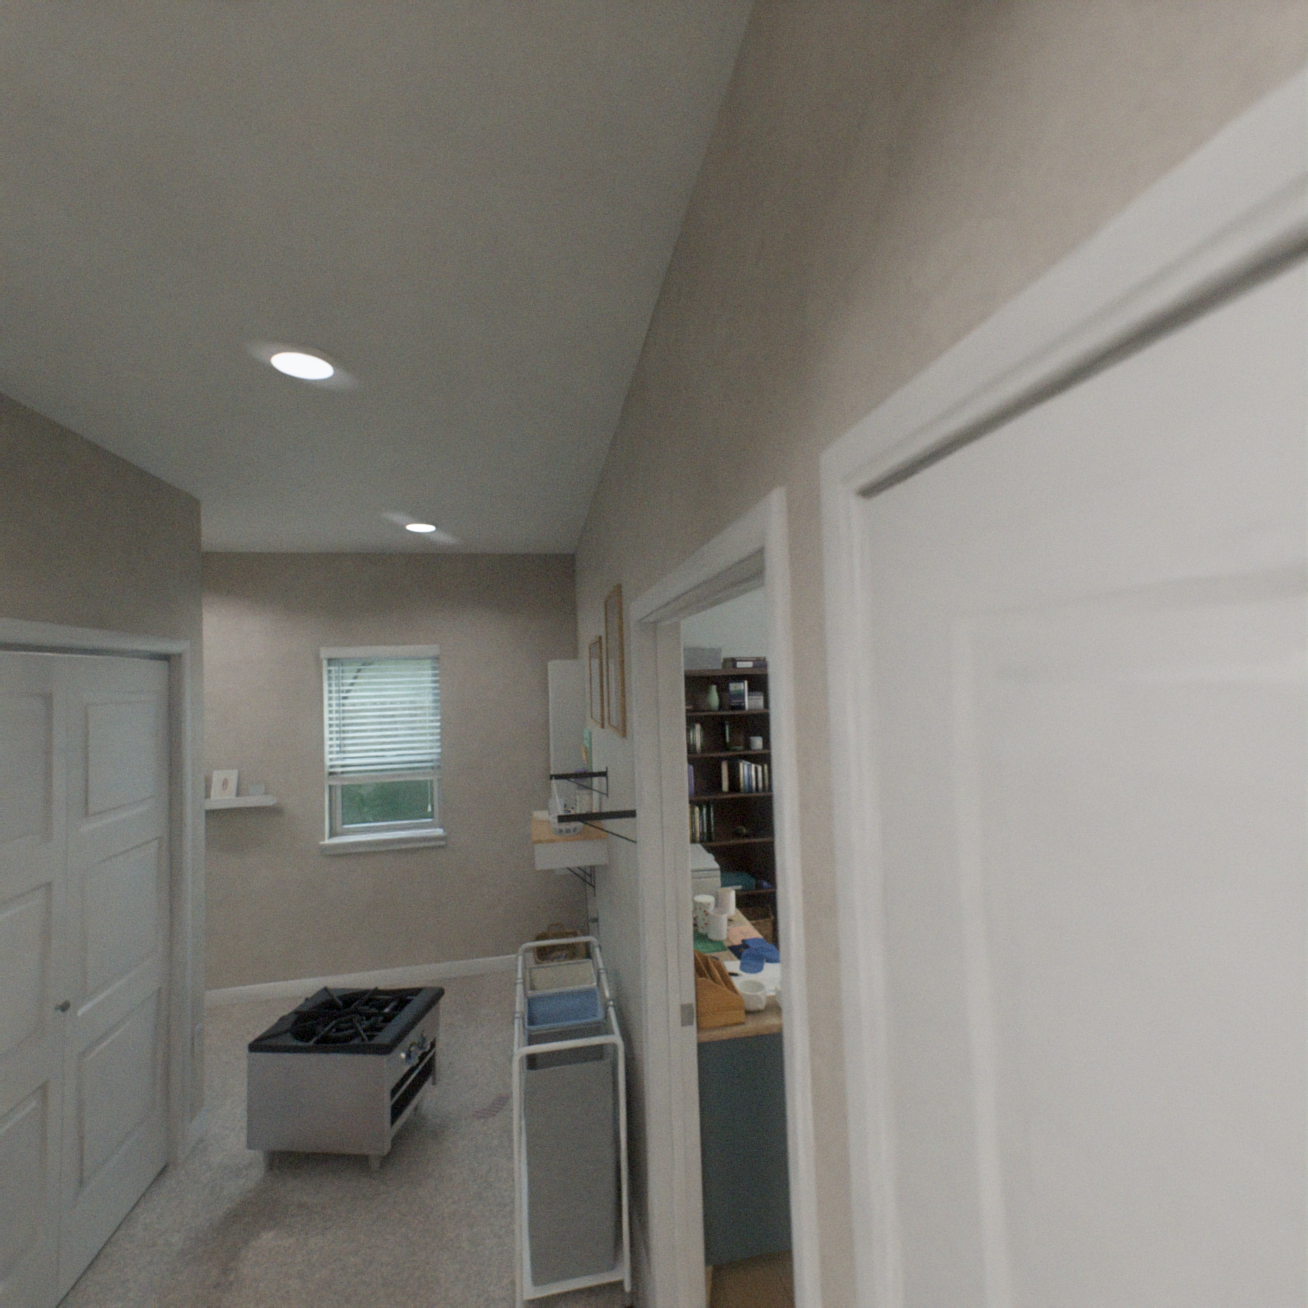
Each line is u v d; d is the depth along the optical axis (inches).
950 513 19.32
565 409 83.12
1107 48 14.11
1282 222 10.63
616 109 40.10
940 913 20.35
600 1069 79.37
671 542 56.78
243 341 65.20
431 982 165.86
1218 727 12.16
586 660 147.99
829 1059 28.52
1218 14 11.97
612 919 109.80
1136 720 13.74
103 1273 88.39
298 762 164.10
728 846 182.07
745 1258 85.80
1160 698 13.22
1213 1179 12.64
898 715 22.30
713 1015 80.47
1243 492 11.57
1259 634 11.70
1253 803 11.64
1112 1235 14.88
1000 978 18.37
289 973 162.24
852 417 24.91
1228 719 11.99
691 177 45.57
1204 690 12.38
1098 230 14.31
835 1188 28.41
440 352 68.10
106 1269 88.95
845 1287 27.83
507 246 52.03
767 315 33.26
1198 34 12.30
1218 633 12.37
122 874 96.04
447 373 72.69
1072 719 15.32
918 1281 22.40
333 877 164.67
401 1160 105.18
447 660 171.26
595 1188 78.77
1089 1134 15.34
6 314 60.24
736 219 37.66
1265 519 11.25
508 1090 121.44
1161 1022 13.48
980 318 17.92
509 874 172.29
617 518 90.46
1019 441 16.60
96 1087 90.33
